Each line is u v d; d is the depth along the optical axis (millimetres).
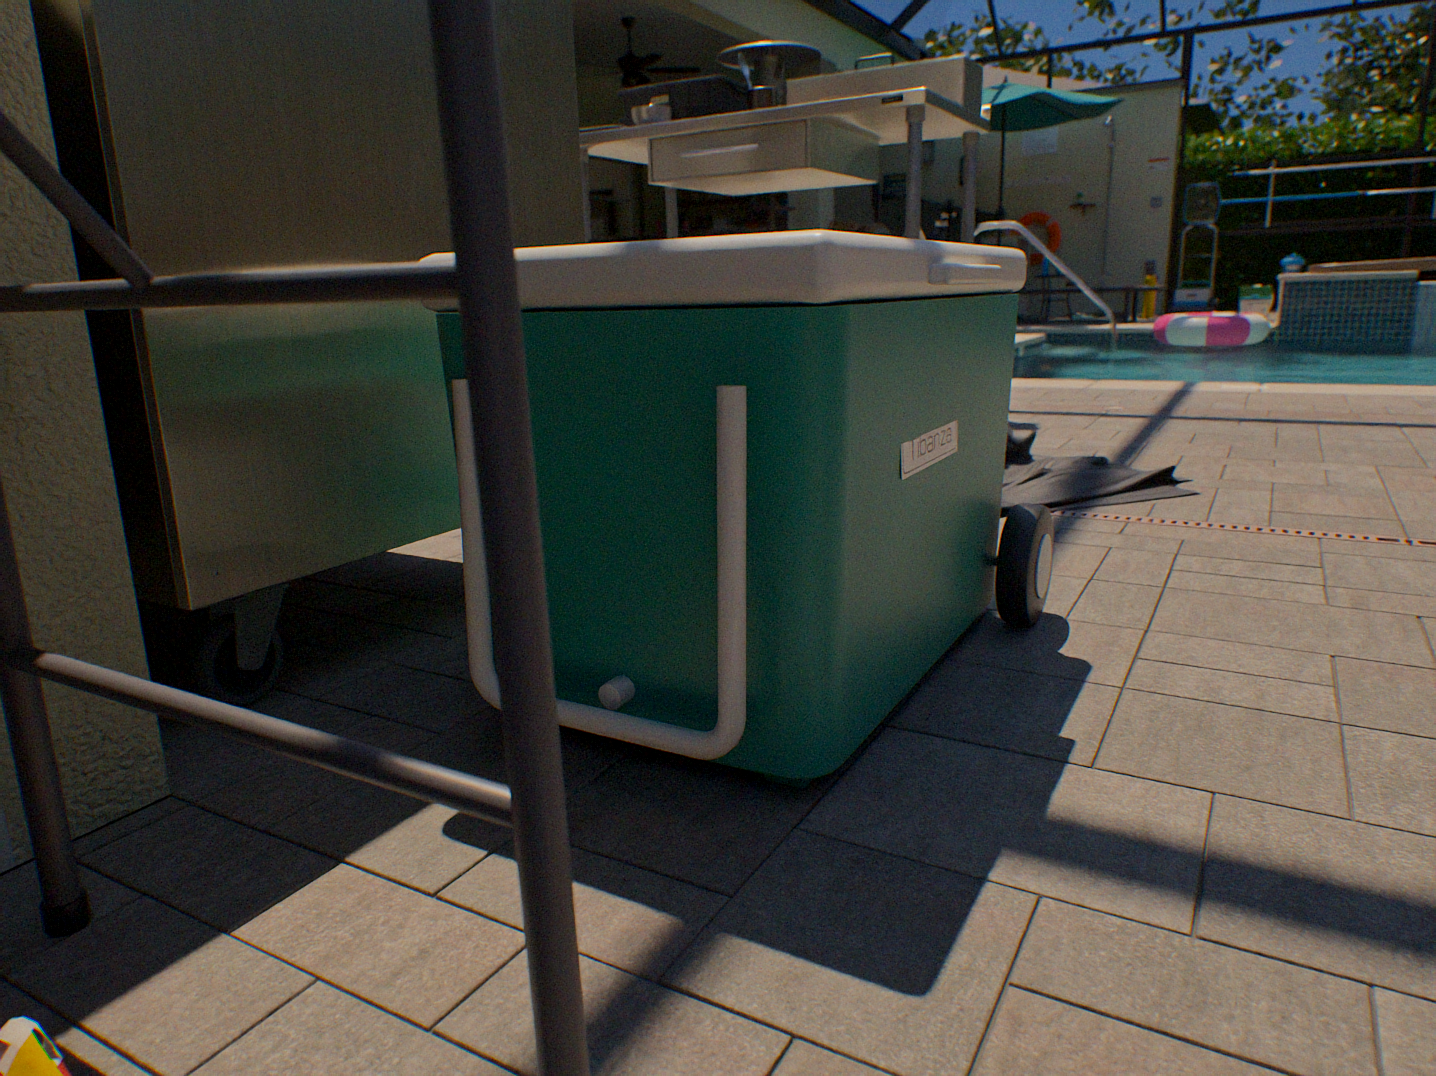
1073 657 1099
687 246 721
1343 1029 548
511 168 1232
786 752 791
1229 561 1449
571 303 787
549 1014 421
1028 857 721
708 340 730
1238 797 797
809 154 2737
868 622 828
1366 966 597
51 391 739
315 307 1002
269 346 961
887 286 765
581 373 797
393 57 1057
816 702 778
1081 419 2963
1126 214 11028
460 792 424
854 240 702
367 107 1034
